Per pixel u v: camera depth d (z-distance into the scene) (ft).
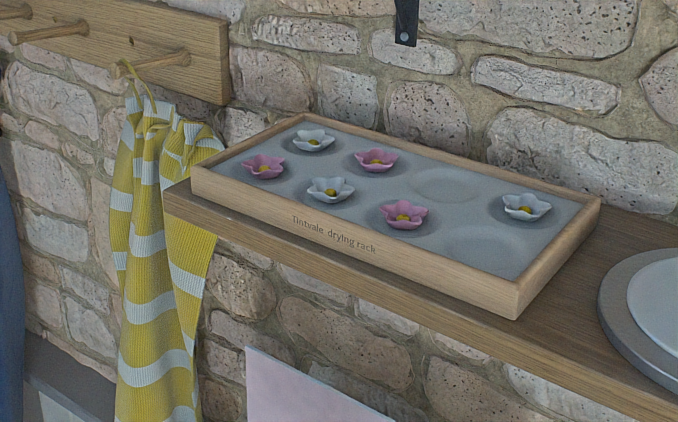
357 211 2.358
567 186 2.680
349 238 2.250
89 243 4.660
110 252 4.548
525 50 2.617
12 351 4.752
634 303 2.010
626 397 1.828
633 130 2.494
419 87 2.895
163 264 3.677
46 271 5.063
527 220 2.335
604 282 2.111
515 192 2.479
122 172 3.590
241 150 2.699
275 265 3.706
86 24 3.749
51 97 4.337
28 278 5.264
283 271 3.709
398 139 2.749
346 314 3.568
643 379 1.836
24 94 4.513
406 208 2.372
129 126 3.535
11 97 4.634
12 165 4.891
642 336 1.913
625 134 2.511
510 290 1.991
